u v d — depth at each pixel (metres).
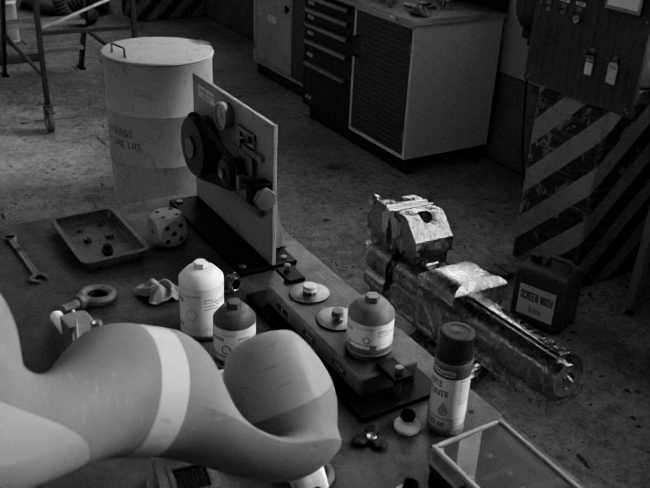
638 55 3.063
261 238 1.927
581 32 3.275
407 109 4.596
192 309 1.606
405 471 1.330
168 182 4.078
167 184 4.082
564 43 3.363
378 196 3.307
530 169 3.712
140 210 2.179
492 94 4.885
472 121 4.893
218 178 1.991
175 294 1.773
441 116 4.747
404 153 4.718
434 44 4.498
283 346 0.926
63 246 1.977
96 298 1.721
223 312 1.516
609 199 3.508
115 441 0.756
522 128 4.456
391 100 4.715
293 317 1.656
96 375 0.744
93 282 1.830
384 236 3.147
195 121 2.019
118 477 1.290
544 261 3.360
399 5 4.723
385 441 1.381
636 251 3.785
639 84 3.100
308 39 5.381
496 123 4.990
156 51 3.940
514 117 4.843
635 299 3.447
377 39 4.705
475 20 4.565
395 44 4.570
